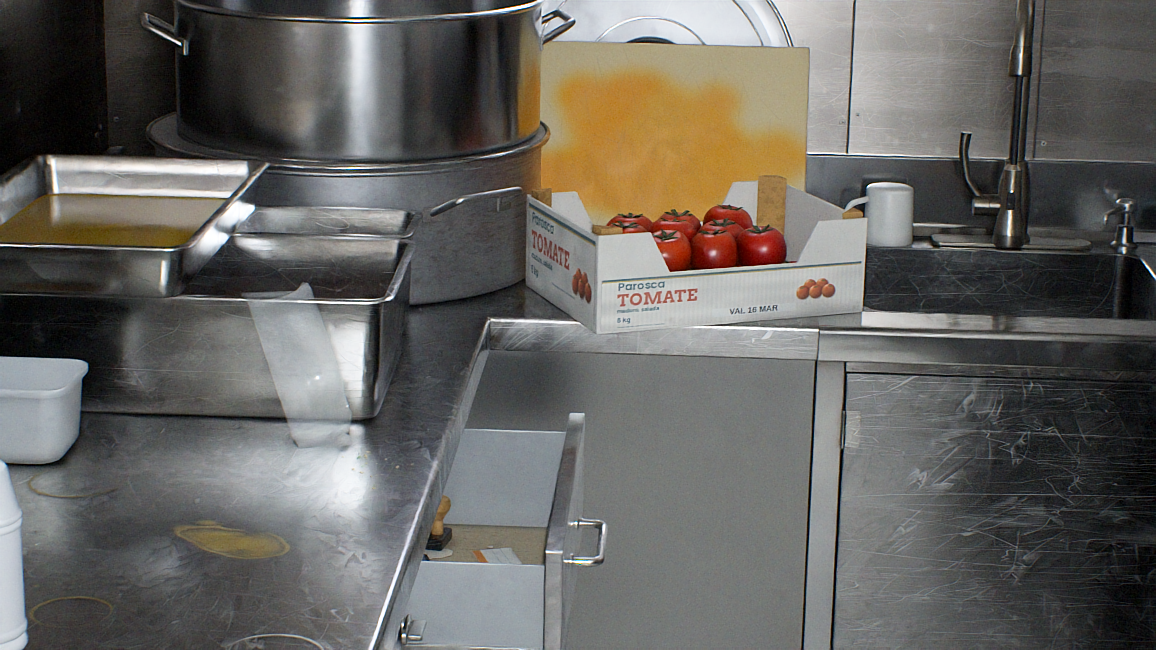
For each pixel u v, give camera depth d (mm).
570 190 3616
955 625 3276
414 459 2566
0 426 2502
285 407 2693
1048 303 3630
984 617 3271
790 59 3607
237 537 2318
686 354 3170
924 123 3690
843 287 3206
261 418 2702
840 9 3652
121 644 2052
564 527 2573
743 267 3142
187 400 2695
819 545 3255
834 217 3275
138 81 3642
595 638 3315
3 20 3057
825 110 3694
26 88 3175
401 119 3148
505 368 3218
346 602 2157
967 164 3623
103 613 2120
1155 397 3175
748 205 3432
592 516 3268
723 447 3231
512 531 2996
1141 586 3247
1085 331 3151
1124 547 3233
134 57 3629
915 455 3215
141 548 2283
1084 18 3636
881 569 3260
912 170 3693
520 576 2523
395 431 2663
